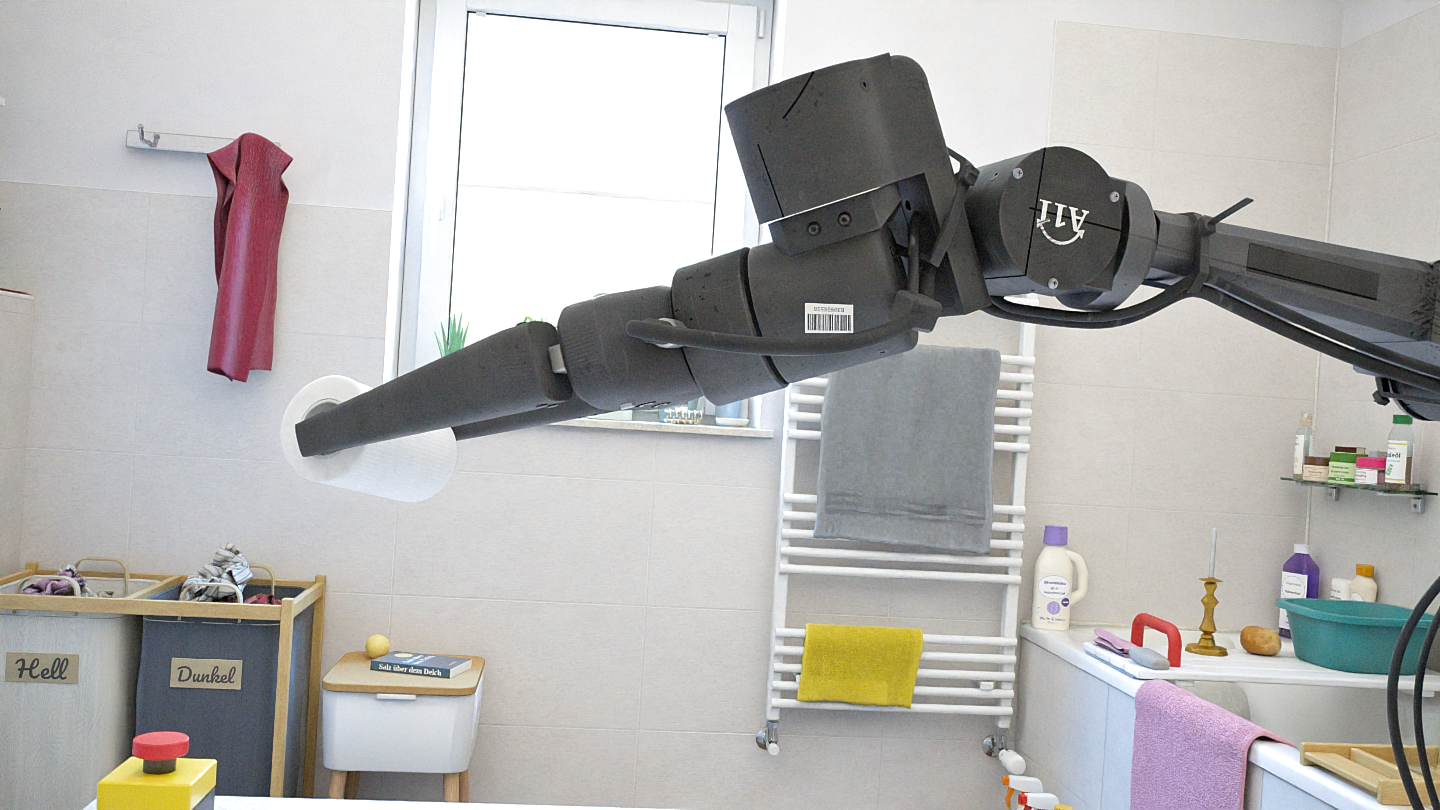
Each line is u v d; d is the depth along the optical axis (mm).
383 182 2992
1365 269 552
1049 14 3168
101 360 2917
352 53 2980
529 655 3037
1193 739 2231
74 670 2592
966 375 3033
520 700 3036
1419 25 2934
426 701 2667
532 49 3253
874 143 465
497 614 3027
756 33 3298
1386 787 1759
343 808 1086
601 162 3277
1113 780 2595
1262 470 3238
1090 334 3182
